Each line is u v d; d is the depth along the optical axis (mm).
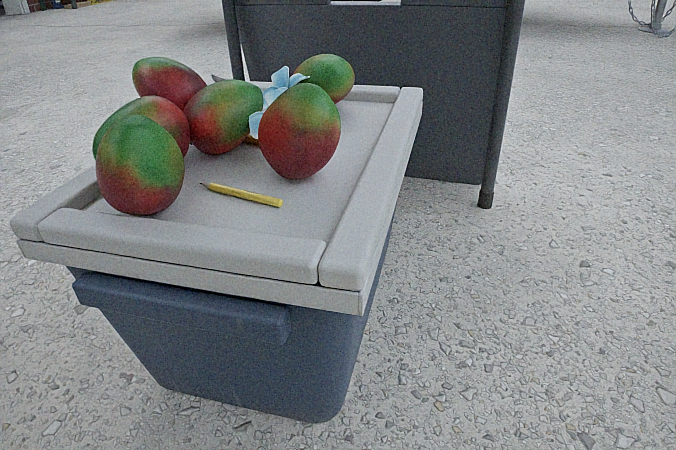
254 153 456
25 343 543
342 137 484
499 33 653
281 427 440
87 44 2355
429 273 633
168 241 304
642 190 809
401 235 715
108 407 464
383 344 527
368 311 528
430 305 579
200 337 380
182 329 379
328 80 507
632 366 481
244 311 309
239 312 308
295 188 390
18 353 529
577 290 590
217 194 386
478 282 613
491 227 725
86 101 1427
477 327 543
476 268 638
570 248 669
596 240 683
